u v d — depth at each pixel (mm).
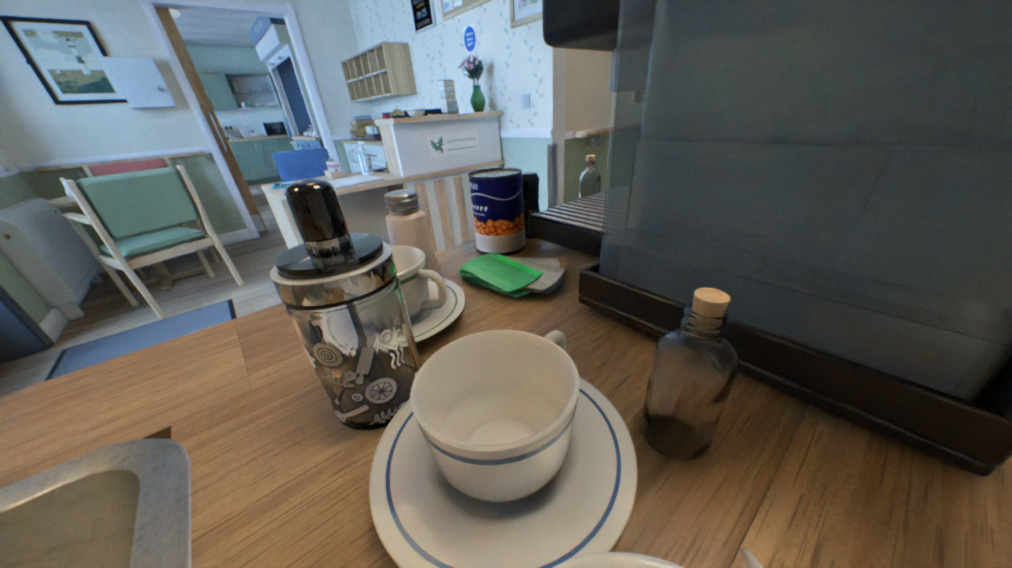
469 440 203
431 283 384
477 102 2421
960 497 168
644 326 288
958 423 166
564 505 163
